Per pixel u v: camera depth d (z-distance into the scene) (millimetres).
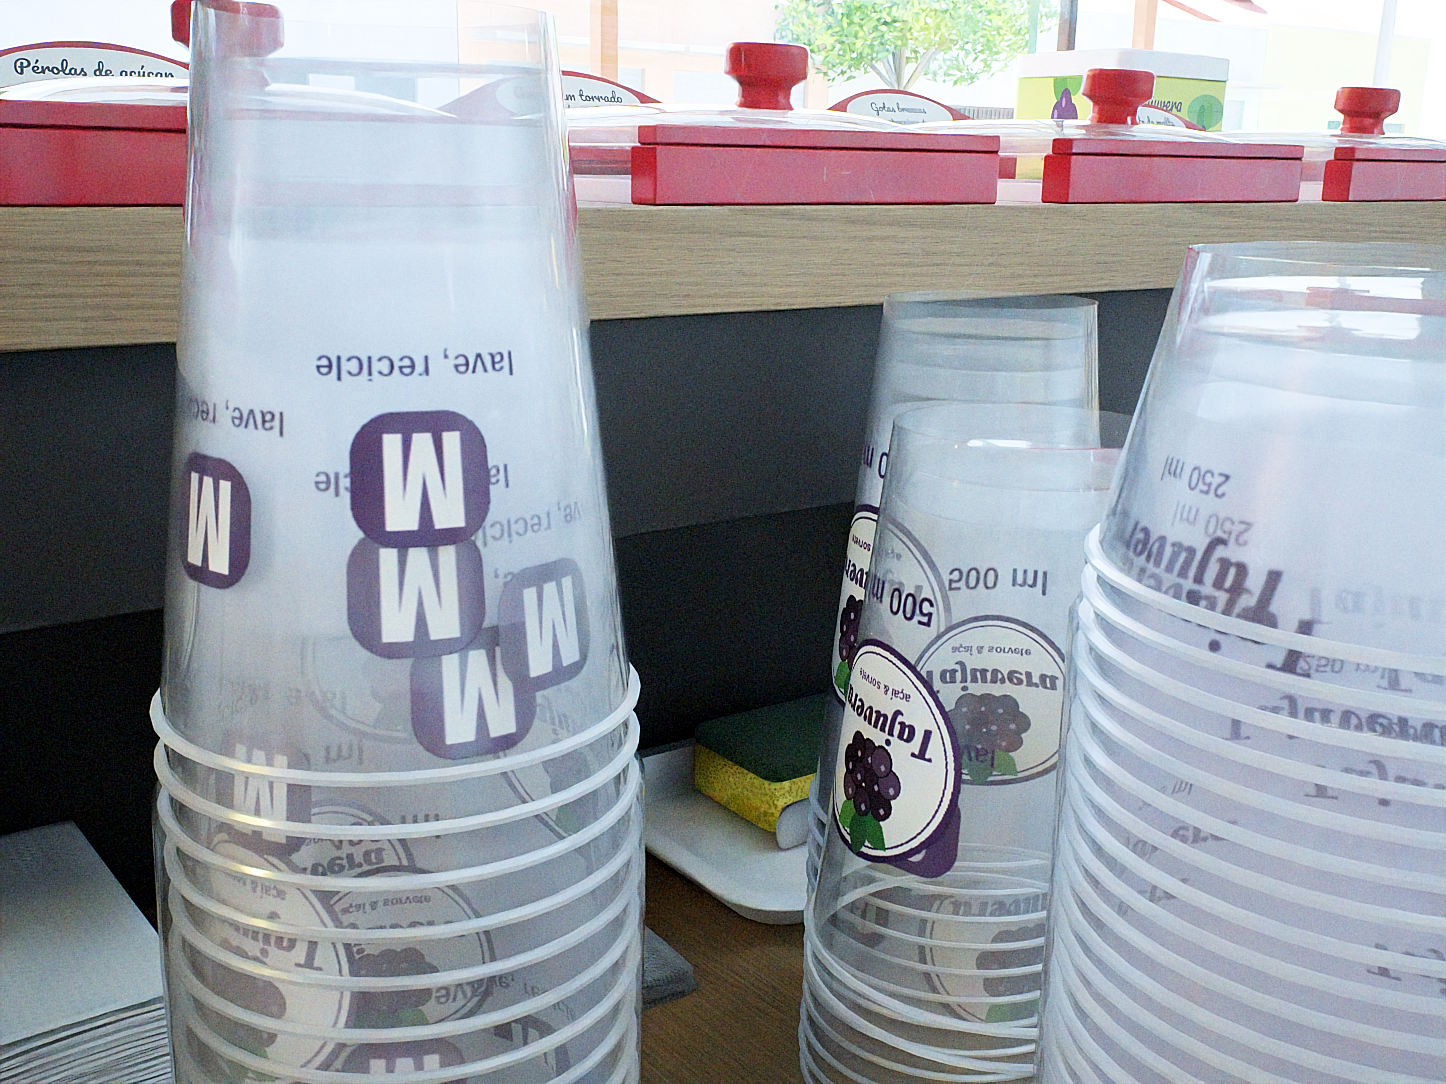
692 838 662
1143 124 837
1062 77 886
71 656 558
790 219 459
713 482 471
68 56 510
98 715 568
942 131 741
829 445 497
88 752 569
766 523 747
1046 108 898
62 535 357
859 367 498
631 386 445
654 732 732
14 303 334
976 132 755
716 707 753
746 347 468
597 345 435
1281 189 639
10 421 345
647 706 726
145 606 373
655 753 711
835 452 500
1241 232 594
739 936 585
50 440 351
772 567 755
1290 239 615
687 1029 522
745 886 619
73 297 341
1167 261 571
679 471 462
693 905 608
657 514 461
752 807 671
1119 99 615
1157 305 584
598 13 4876
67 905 477
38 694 554
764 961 567
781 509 491
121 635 567
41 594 357
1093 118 626
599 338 435
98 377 355
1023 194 592
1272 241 608
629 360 443
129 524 366
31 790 560
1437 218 678
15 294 334
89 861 507
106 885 490
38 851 513
